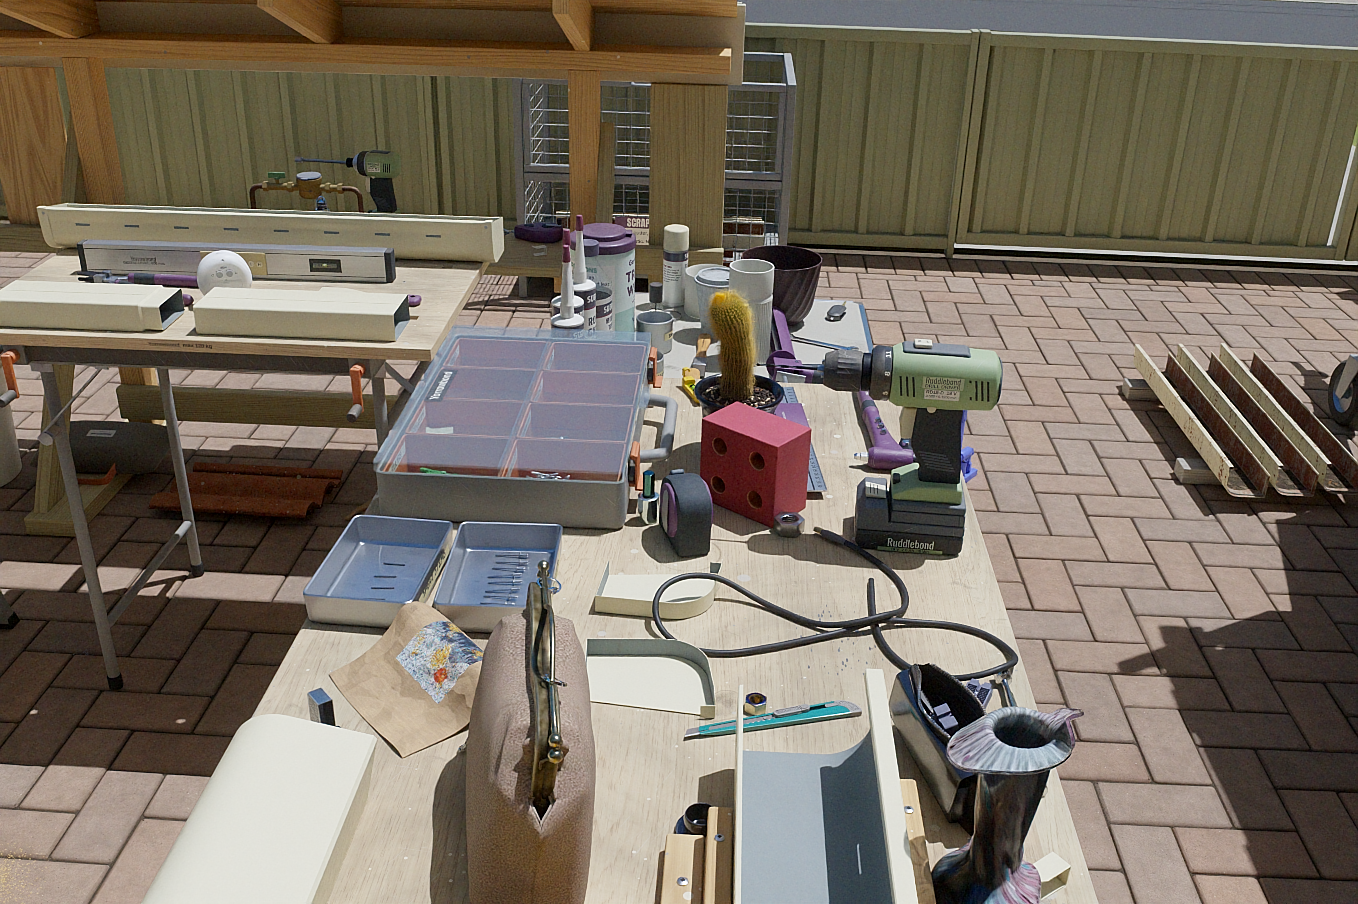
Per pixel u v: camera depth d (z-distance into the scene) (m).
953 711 1.066
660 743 1.085
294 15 2.732
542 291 4.713
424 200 5.194
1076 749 2.439
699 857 0.943
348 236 2.445
